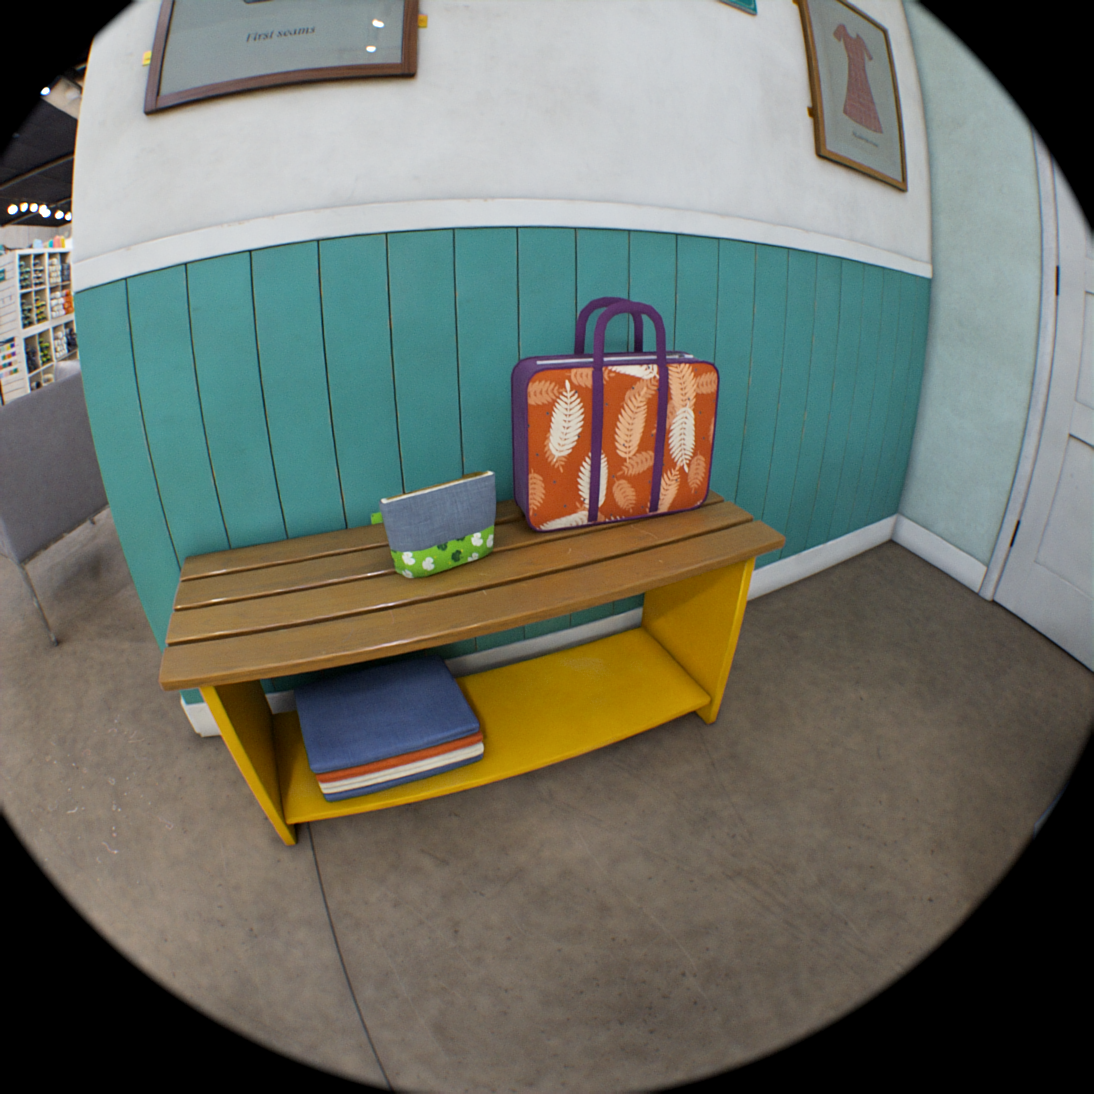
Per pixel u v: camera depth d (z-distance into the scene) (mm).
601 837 856
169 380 771
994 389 1261
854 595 1479
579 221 933
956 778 797
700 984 547
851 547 1649
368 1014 501
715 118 954
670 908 700
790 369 1257
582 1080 400
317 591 797
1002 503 1286
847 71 998
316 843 815
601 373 873
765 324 1179
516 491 1002
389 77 725
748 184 1041
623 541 929
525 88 812
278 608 753
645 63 858
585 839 854
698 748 1038
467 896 742
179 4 496
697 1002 515
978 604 1338
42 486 1142
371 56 688
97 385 716
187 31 533
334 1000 515
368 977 570
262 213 744
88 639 1251
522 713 1061
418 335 913
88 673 1122
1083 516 976
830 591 1511
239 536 913
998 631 1199
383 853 814
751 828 832
